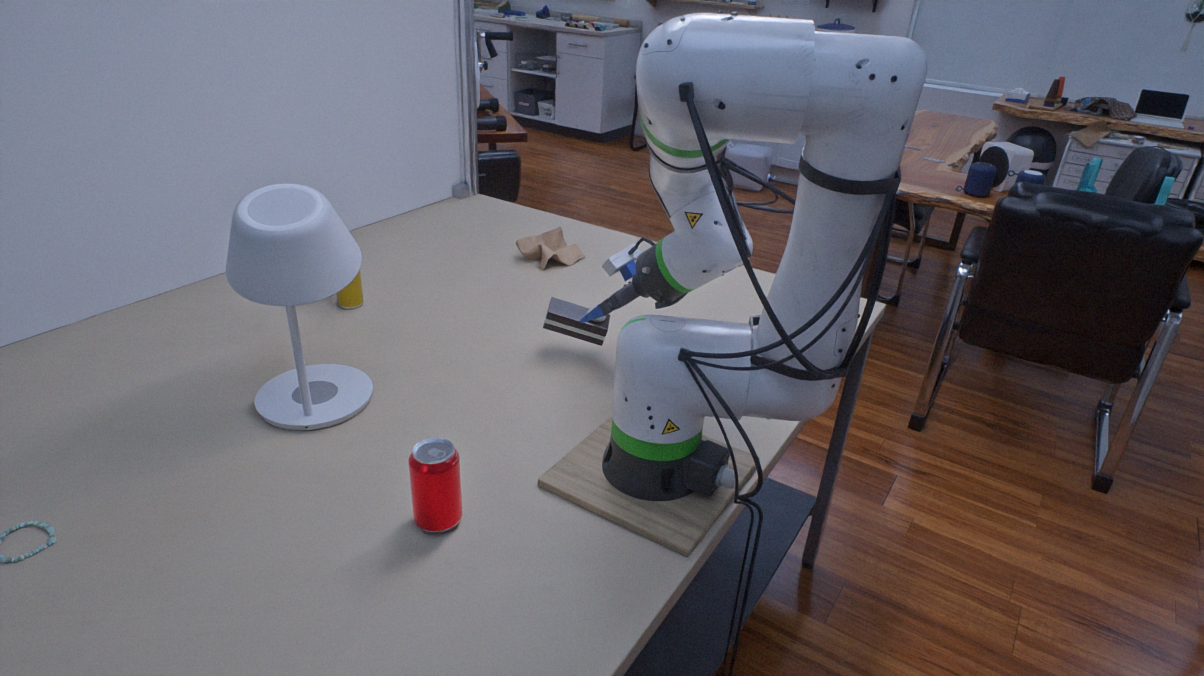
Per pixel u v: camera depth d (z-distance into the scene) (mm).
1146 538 2316
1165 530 2354
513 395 1320
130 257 1519
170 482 1070
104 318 1487
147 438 1157
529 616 895
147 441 1150
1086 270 2238
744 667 1822
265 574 930
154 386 1284
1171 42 4546
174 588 903
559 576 953
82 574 914
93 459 1106
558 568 965
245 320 1511
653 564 981
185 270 1627
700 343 989
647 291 1266
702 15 750
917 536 2267
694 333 999
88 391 1260
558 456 1173
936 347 2656
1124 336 2292
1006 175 2861
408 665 827
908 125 768
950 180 3024
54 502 1022
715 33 732
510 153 2878
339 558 960
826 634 1923
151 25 1424
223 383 1304
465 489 1092
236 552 960
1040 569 2172
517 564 968
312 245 1071
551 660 842
